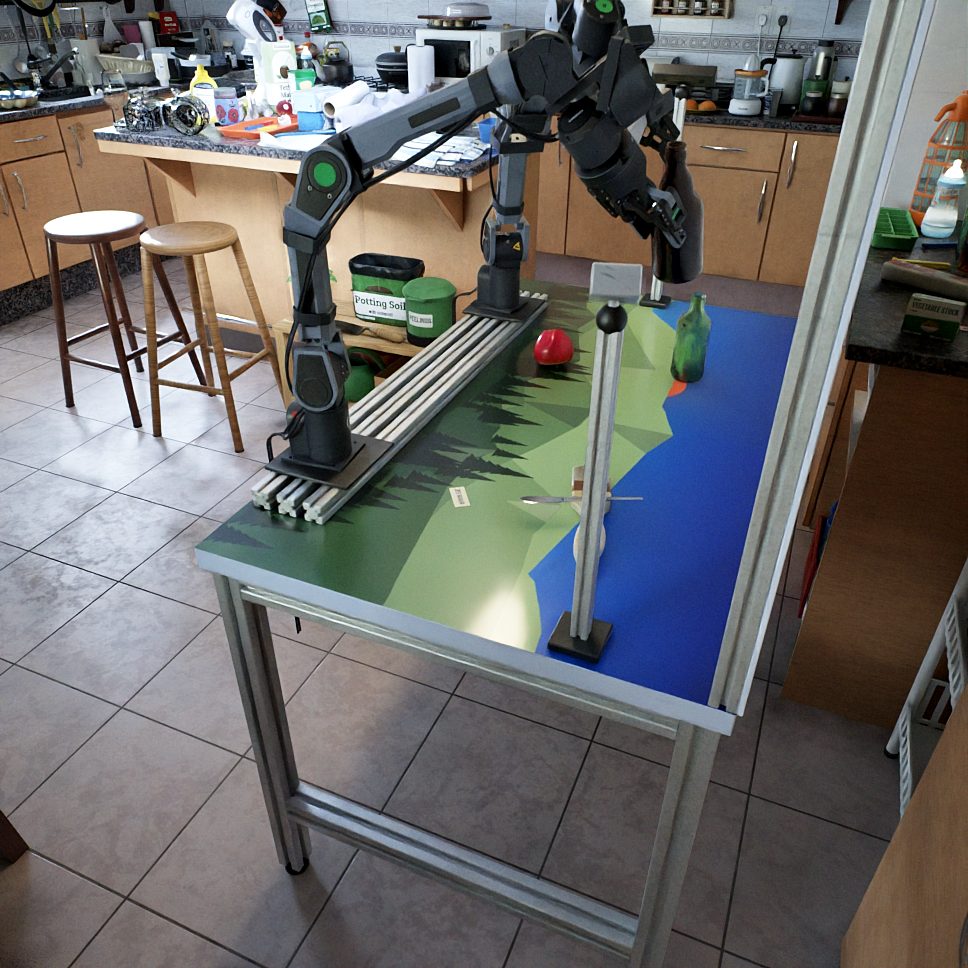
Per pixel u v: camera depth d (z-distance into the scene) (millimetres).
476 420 1348
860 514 1517
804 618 1684
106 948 1340
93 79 4149
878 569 1560
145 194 4134
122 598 2079
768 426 1340
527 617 940
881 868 1148
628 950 1137
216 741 1699
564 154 3788
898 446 1424
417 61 3869
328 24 4469
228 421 2890
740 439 1302
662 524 1101
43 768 1638
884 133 518
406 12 4304
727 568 1021
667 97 932
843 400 1983
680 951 1344
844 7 3550
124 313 3051
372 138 912
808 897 1425
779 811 1570
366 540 1064
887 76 502
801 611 2024
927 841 963
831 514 2064
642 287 4029
